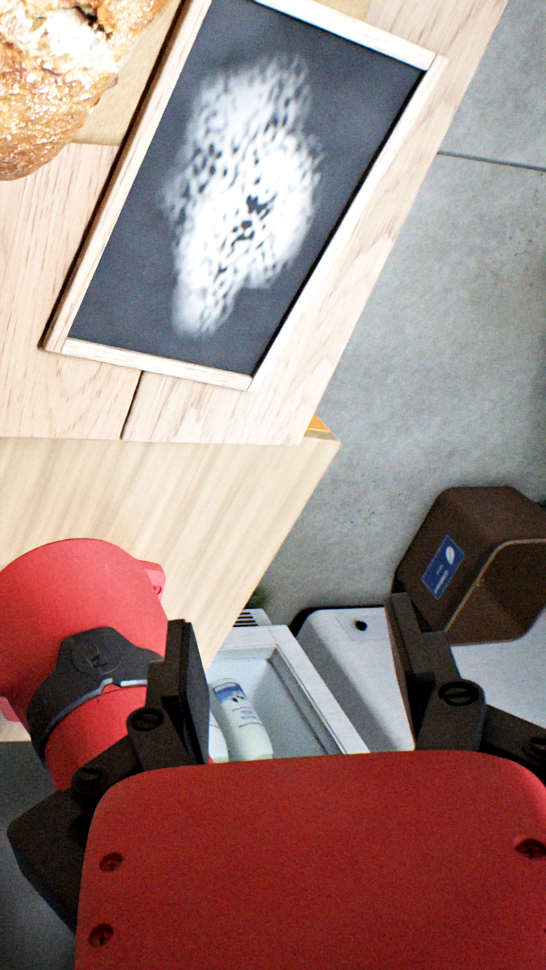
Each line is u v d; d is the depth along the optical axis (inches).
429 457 75.72
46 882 8.62
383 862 6.95
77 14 13.55
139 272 20.37
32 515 28.20
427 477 77.15
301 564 79.85
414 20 18.66
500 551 82.75
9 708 33.03
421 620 83.27
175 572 31.42
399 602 10.29
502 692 77.35
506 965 6.02
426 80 19.14
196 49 17.72
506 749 8.38
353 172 20.21
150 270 20.41
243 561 31.96
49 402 22.09
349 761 8.13
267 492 30.19
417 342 67.82
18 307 20.33
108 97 18.02
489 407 73.93
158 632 28.01
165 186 19.28
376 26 18.53
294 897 6.86
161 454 28.02
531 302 68.28
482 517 74.90
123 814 8.31
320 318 22.63
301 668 72.81
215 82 18.21
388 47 18.50
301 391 23.91
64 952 60.33
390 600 10.45
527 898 6.44
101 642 26.23
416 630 9.77
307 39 18.15
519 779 7.46
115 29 14.01
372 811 7.46
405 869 6.84
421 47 18.69
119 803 8.47
